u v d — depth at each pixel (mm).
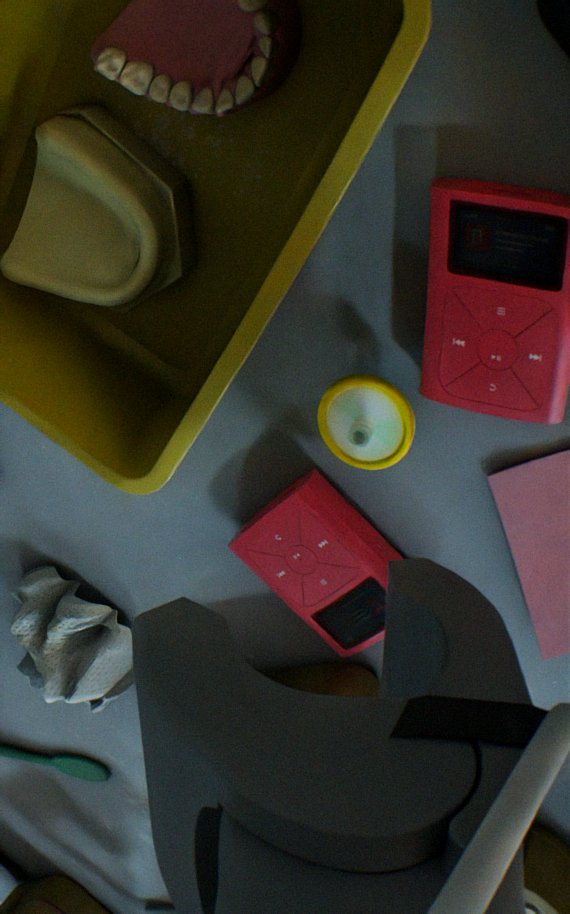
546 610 258
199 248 287
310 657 345
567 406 232
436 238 226
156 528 364
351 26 220
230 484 330
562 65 191
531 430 244
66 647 410
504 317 221
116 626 397
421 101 222
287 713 173
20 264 305
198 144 269
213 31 241
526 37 193
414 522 286
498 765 140
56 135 270
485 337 228
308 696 177
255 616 353
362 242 254
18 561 430
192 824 183
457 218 219
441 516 278
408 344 260
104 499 374
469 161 221
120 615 404
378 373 271
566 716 136
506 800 122
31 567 426
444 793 138
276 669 360
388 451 262
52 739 493
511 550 259
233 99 235
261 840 153
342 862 138
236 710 179
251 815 153
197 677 194
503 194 209
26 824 573
